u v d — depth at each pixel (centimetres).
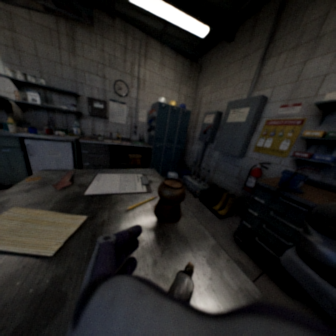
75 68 178.4
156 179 69.2
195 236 33.7
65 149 162.5
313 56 113.1
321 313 81.4
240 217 174.3
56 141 155.1
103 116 209.9
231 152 176.4
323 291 31.6
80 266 22.6
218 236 133.1
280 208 90.8
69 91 171.1
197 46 232.8
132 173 72.4
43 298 18.0
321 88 108.4
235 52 187.8
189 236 33.4
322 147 107.5
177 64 240.2
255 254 106.6
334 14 102.4
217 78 220.8
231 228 148.9
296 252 40.5
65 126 198.3
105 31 177.9
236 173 183.9
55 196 41.0
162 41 227.9
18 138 138.1
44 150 153.1
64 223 30.3
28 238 25.4
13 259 22.1
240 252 117.7
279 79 136.5
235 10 158.4
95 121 214.3
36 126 181.5
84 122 207.7
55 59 166.4
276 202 93.1
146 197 49.2
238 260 109.3
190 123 299.8
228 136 181.4
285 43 132.0
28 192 40.9
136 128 245.5
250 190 154.1
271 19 144.3
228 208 170.5
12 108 165.6
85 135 215.5
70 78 179.9
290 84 127.8
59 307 17.4
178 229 35.2
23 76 151.8
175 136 251.4
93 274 5.9
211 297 21.2
